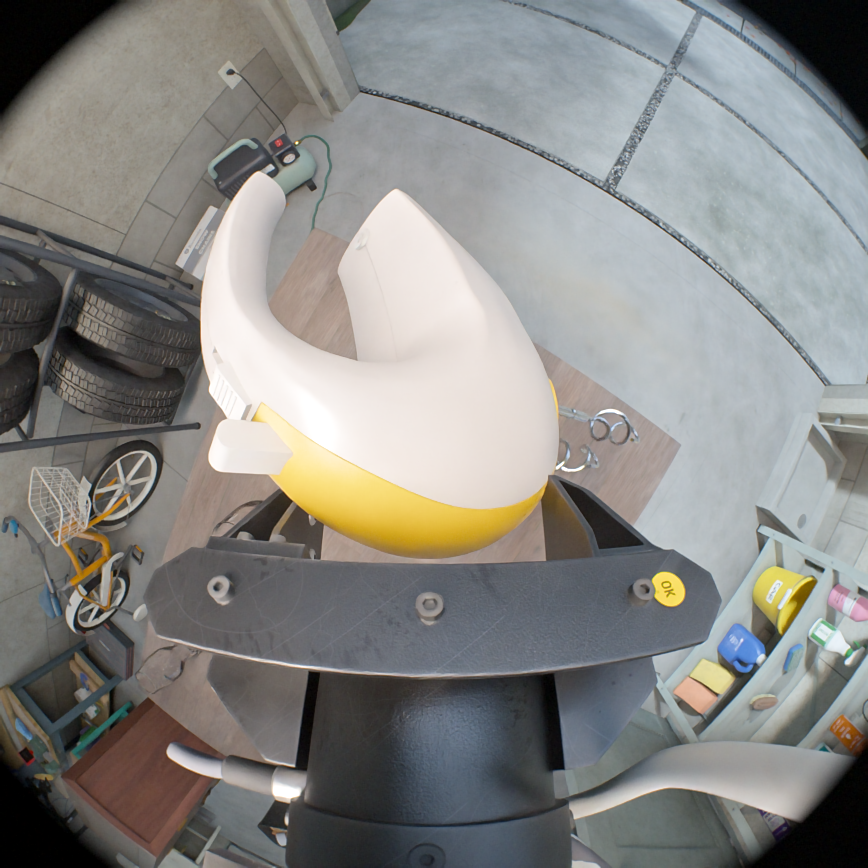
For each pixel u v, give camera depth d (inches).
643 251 46.98
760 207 42.83
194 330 40.84
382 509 3.77
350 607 2.28
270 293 53.31
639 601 2.16
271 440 3.55
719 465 48.42
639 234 46.78
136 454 58.74
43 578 47.46
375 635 2.14
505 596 2.33
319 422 3.50
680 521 49.86
